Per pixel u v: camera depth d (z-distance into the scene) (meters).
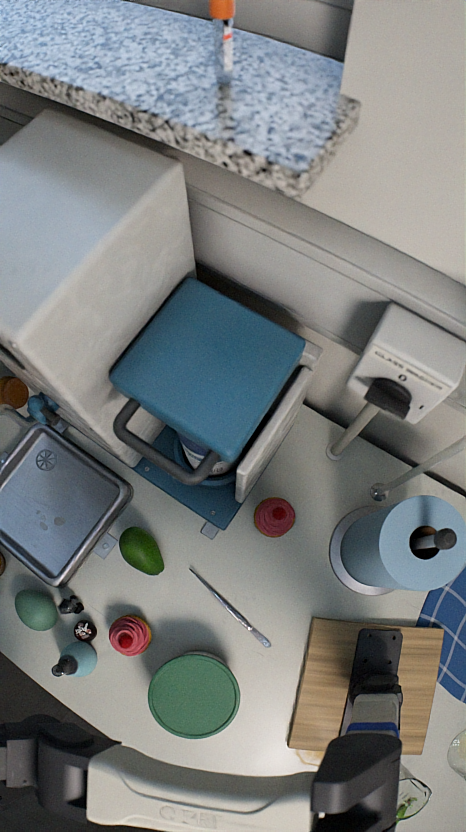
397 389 0.451
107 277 0.425
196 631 0.686
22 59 0.404
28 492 0.798
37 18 0.443
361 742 0.314
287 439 0.830
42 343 0.387
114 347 0.505
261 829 0.238
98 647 0.677
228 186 0.499
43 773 0.302
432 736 0.569
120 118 0.374
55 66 0.392
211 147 0.342
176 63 0.382
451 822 0.481
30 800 1.125
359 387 0.511
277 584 0.716
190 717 0.557
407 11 0.269
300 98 0.352
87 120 0.564
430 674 0.608
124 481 0.805
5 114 0.598
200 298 0.547
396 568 0.512
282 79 0.365
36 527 0.769
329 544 0.739
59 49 0.406
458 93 0.294
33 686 1.336
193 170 0.513
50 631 0.689
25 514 0.780
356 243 0.458
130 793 0.277
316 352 0.564
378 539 0.532
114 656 0.669
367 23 0.293
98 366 0.494
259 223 0.478
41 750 0.315
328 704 0.602
